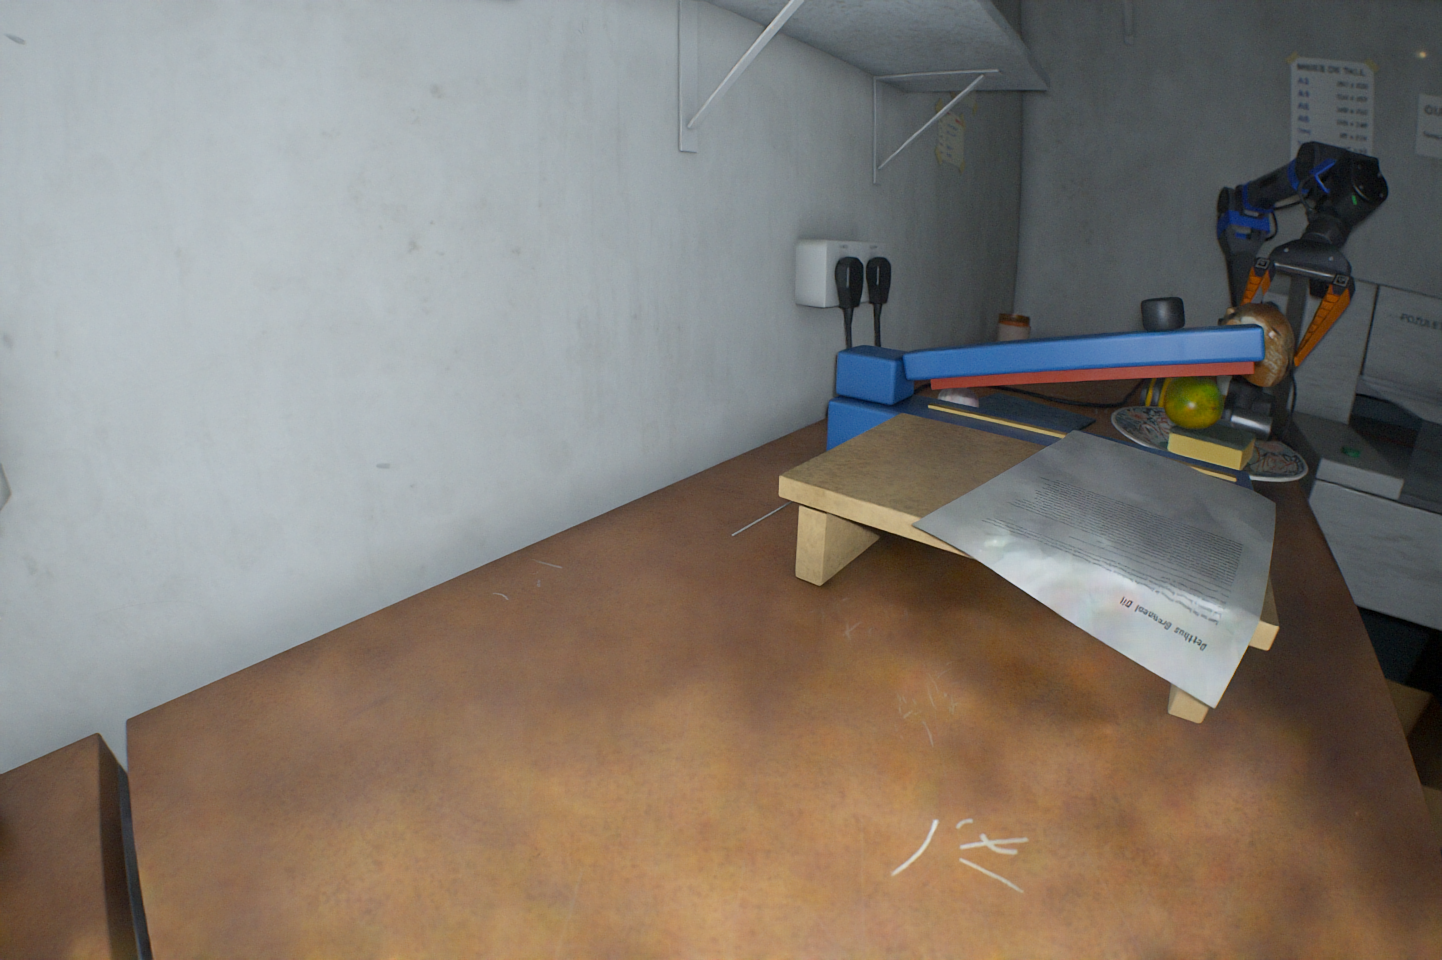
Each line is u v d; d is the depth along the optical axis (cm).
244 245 28.4
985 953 17.7
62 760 20.8
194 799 21.6
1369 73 75.6
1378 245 87.4
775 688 34.0
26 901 13.0
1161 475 42.6
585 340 51.7
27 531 20.7
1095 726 28.7
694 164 55.9
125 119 20.4
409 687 32.6
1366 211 44.5
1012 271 150.7
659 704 32.7
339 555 38.3
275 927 16.8
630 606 41.9
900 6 48.9
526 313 46.4
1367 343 68.8
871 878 21.8
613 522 54.1
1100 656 34.4
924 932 19.1
